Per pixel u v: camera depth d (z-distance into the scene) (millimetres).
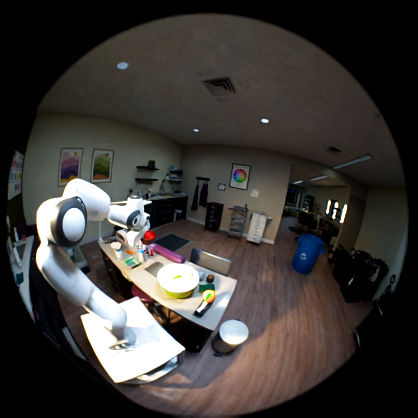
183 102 1444
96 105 949
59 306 388
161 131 2821
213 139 3254
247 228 3797
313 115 901
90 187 247
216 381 380
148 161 3111
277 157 3016
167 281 655
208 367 551
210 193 4114
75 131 1050
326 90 345
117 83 660
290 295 1521
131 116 1752
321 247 1828
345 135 786
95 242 2065
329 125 871
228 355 696
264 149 3126
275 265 2415
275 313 1218
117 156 2221
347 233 2258
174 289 609
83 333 393
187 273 752
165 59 485
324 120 849
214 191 4043
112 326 200
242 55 407
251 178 3475
